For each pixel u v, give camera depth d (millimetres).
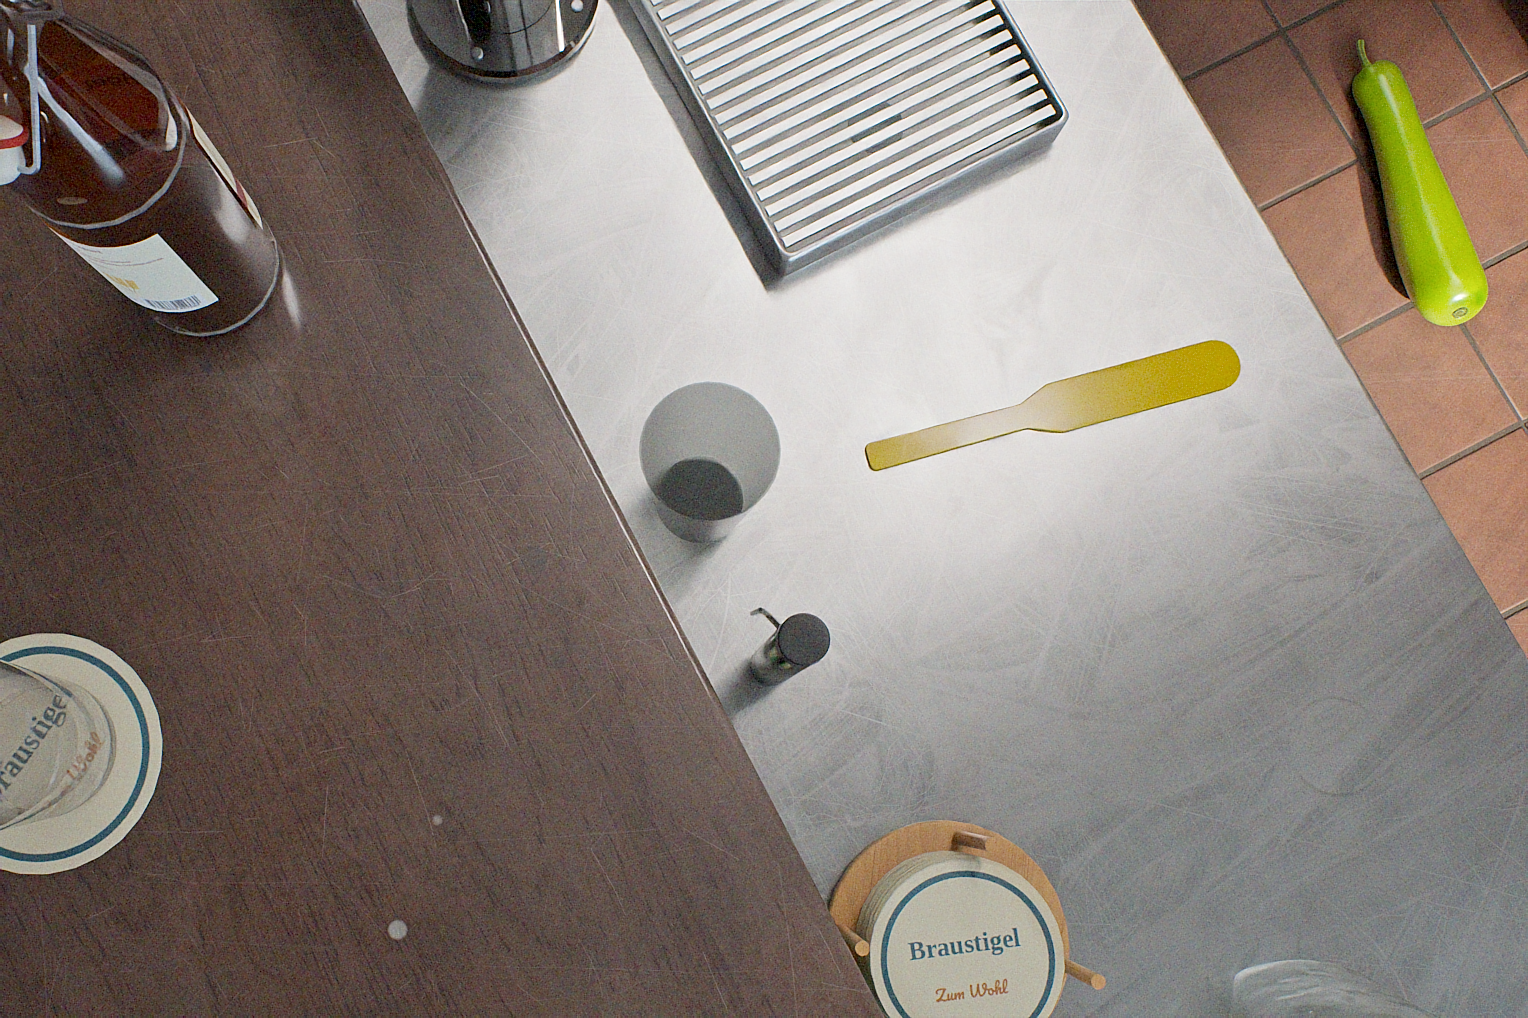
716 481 806
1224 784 782
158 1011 574
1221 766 784
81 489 602
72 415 607
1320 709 788
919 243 824
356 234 617
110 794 584
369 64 627
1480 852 777
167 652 593
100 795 584
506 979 575
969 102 831
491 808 584
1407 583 797
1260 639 793
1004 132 804
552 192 829
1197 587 797
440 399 607
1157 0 1804
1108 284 821
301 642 593
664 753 587
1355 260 1758
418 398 607
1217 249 823
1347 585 797
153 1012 574
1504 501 1717
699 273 822
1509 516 1715
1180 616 795
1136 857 777
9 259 616
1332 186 1770
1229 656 792
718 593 797
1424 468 1724
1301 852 777
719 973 575
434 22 830
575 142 833
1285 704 788
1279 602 796
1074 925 773
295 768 586
